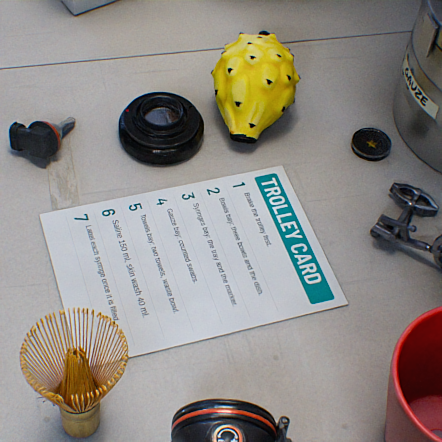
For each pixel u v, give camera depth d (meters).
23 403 0.655
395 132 0.844
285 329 0.707
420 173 0.815
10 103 0.835
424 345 0.627
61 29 0.902
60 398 0.555
